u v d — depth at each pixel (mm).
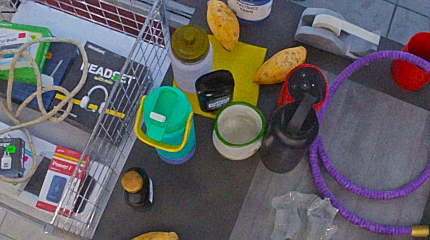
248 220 953
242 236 945
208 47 877
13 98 1415
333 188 971
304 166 982
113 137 1356
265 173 977
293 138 782
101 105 1376
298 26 1043
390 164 985
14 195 1359
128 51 1515
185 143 866
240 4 988
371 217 957
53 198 1329
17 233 1822
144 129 998
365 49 1006
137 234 945
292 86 853
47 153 1391
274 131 794
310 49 1047
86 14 1829
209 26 1032
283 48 1046
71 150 1363
